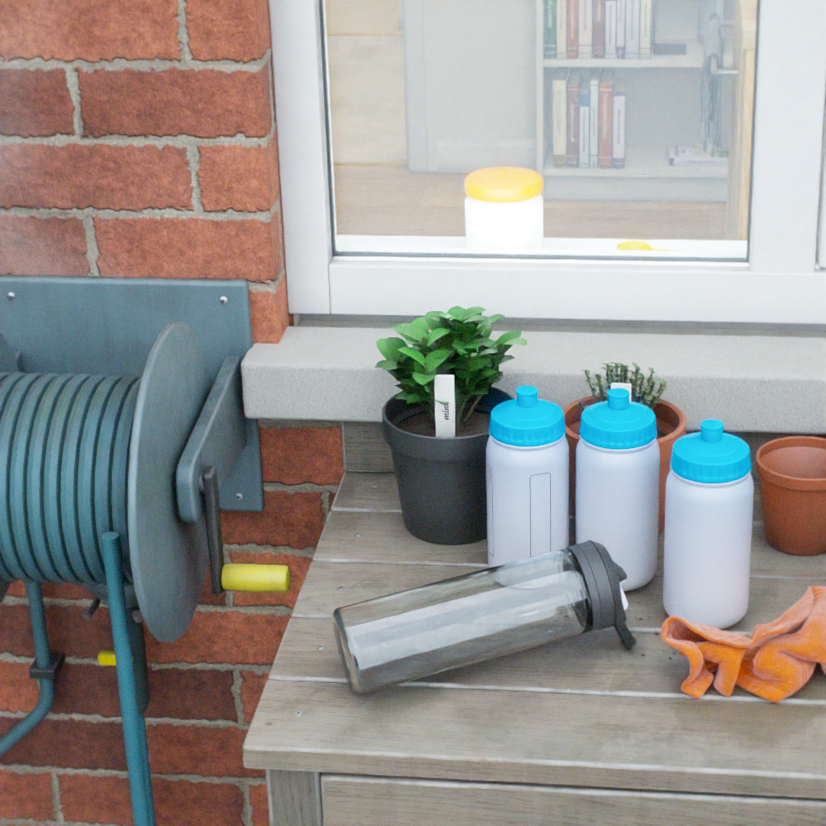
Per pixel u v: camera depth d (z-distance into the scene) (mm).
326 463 2010
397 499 1918
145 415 1688
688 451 1619
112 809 2237
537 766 1508
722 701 1574
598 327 2019
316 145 1918
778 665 1564
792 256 1902
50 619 2137
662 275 1927
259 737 1549
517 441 1683
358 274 1970
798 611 1652
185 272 1940
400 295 1974
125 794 2225
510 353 1918
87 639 2142
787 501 1761
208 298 1933
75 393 1773
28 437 1742
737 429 1877
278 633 2105
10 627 2149
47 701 2139
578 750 1518
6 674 2177
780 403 1860
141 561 1687
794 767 1488
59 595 2122
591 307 1951
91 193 1918
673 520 1640
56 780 2230
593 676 1614
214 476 1803
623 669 1623
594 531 1711
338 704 1588
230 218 1909
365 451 1964
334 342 1958
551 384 1883
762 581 1748
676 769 1493
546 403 1709
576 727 1547
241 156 1880
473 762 1515
